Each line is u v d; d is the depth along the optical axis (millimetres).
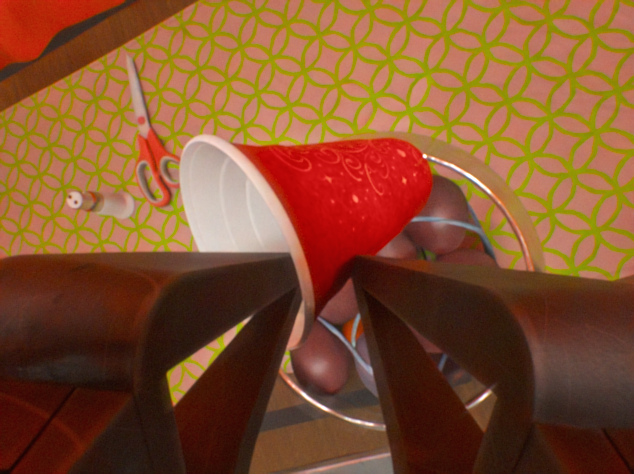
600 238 276
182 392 360
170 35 352
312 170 83
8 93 400
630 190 270
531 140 284
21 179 398
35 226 396
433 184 229
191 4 347
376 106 310
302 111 325
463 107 295
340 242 82
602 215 275
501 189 202
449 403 51
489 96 290
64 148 384
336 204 82
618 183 272
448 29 295
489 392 192
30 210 397
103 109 372
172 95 354
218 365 58
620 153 271
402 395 53
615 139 271
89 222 380
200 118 348
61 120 384
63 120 383
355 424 221
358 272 86
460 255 221
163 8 354
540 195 284
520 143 286
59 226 388
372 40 309
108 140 371
